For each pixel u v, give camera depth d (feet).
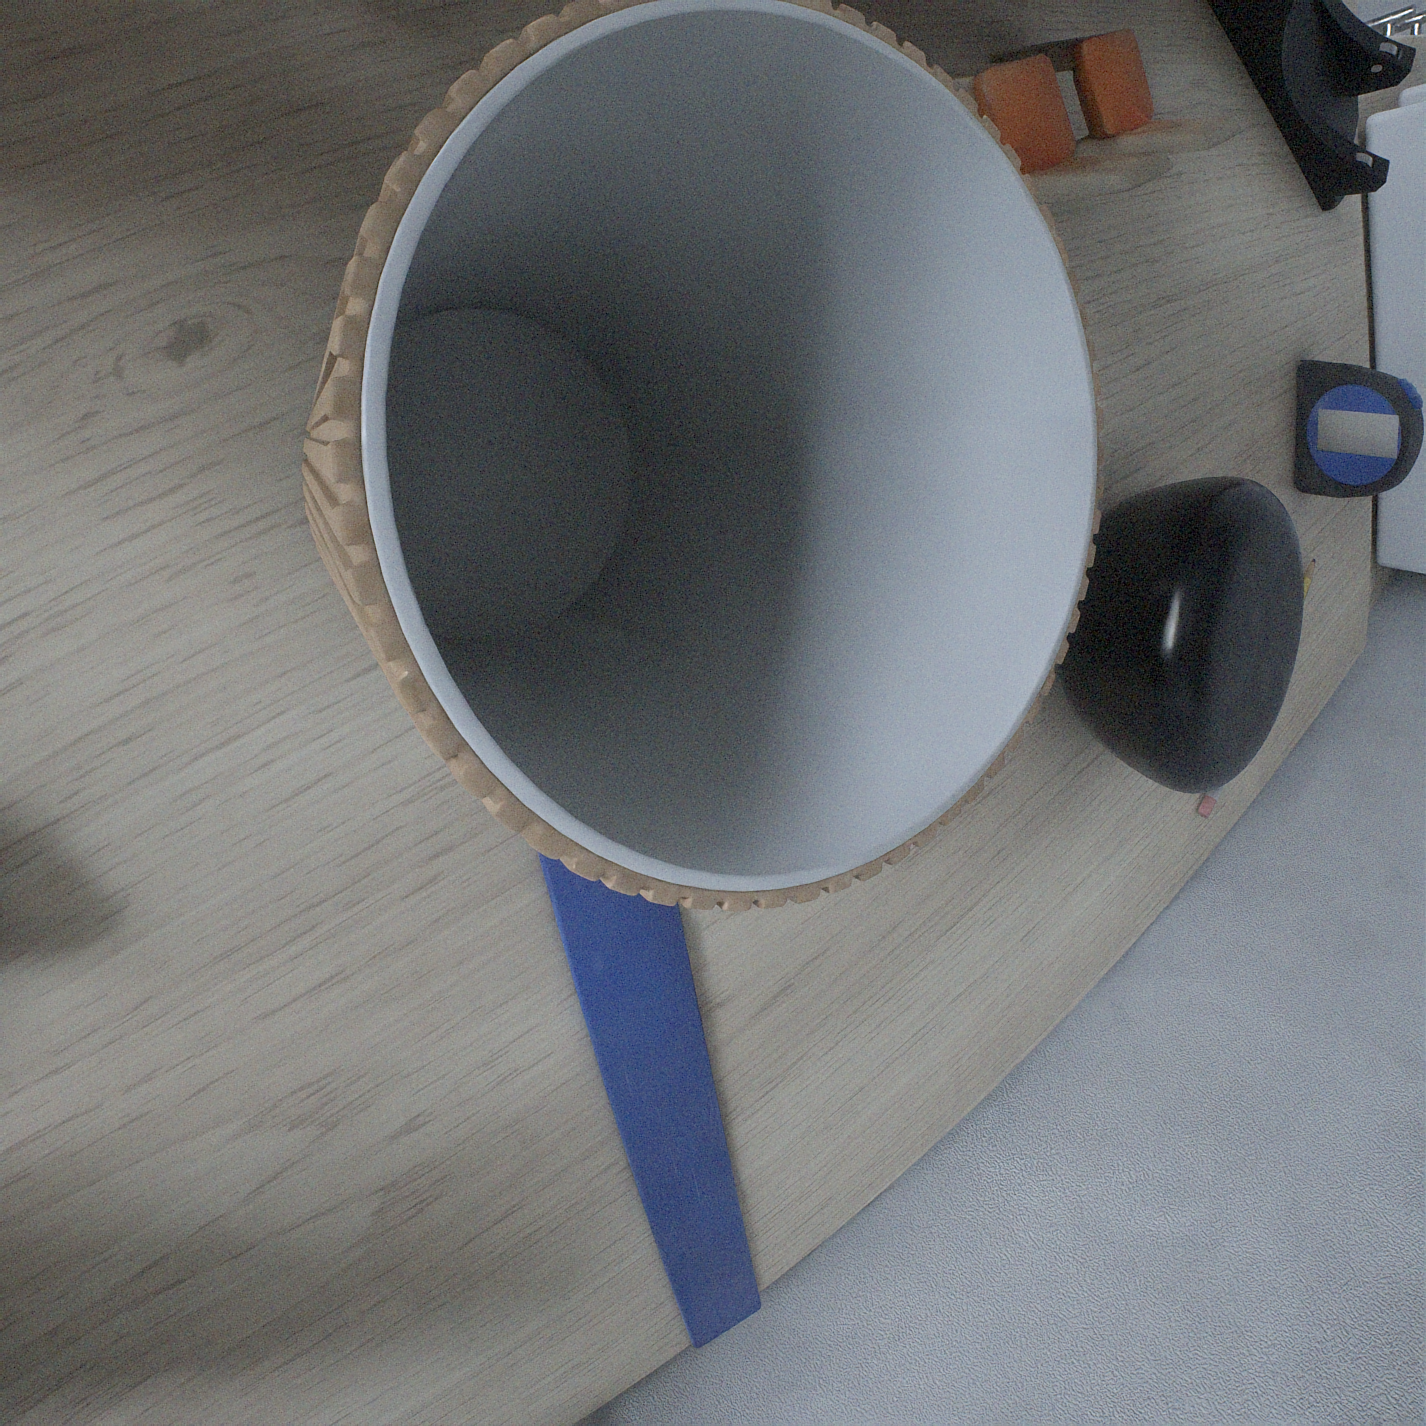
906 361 0.438
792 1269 1.181
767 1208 1.013
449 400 0.561
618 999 0.778
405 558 0.568
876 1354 1.023
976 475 0.432
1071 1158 1.200
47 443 0.435
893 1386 0.973
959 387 0.424
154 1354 0.596
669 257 0.465
